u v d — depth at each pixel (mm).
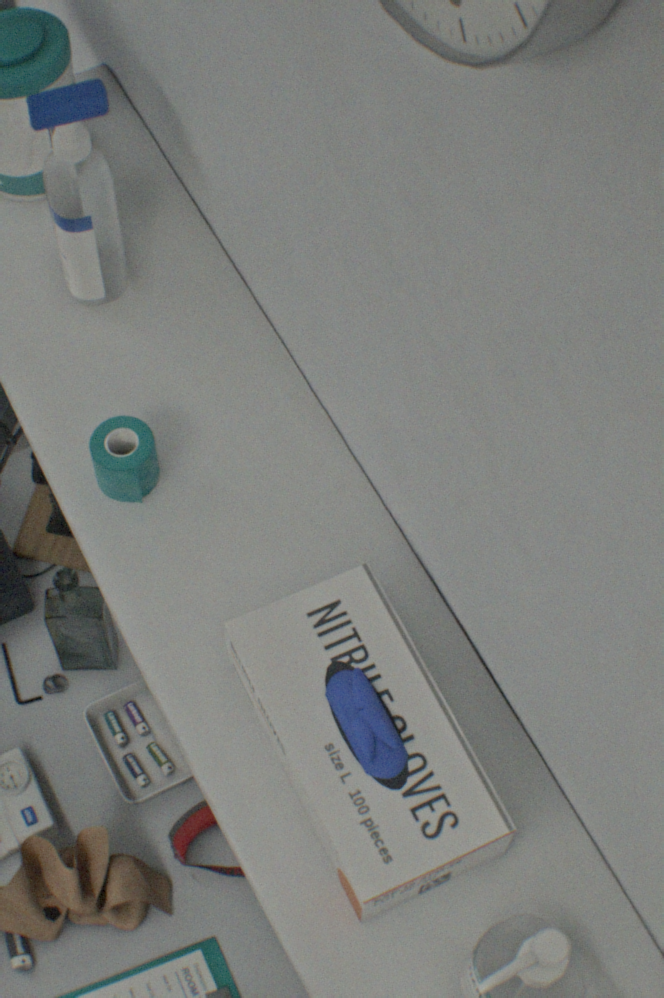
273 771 1061
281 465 1198
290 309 1207
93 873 1658
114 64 1428
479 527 997
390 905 994
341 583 1073
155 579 1143
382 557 1154
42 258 1313
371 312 1021
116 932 1698
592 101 624
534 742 1075
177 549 1157
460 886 1015
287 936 995
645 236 633
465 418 937
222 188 1246
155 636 1117
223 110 1147
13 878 1620
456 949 991
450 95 755
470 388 907
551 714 1014
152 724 1838
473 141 754
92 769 1808
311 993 976
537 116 677
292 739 1009
